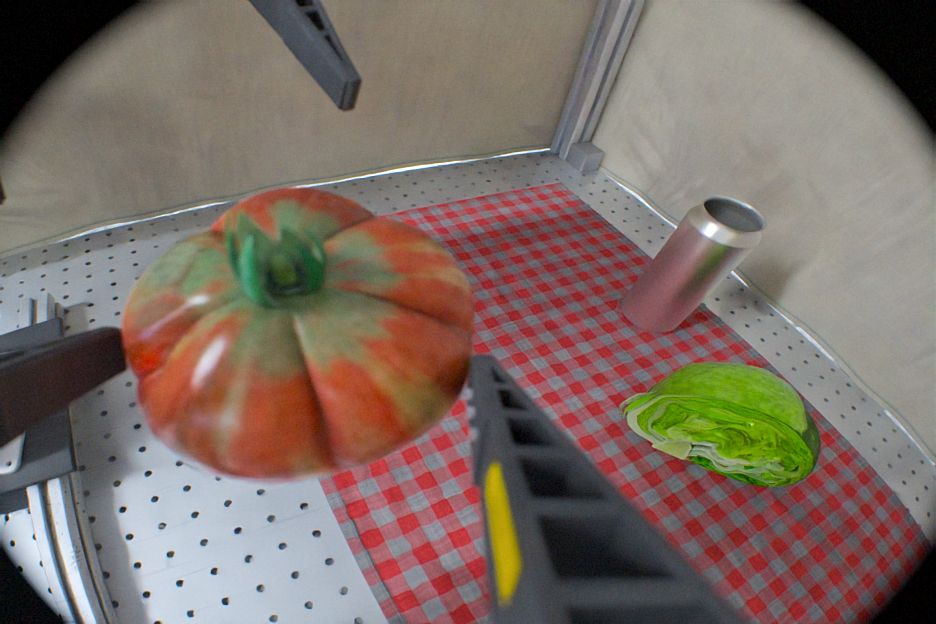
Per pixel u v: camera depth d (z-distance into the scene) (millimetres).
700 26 448
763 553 337
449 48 490
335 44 118
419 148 607
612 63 556
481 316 464
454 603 295
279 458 85
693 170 550
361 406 88
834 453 406
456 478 353
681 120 536
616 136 629
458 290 108
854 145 379
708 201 373
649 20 496
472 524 332
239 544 303
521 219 577
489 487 61
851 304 450
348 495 335
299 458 87
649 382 435
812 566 332
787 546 343
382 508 332
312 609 282
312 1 120
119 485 323
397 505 334
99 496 307
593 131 659
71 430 306
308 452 88
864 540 350
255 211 94
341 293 91
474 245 534
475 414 83
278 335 82
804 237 461
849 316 456
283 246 88
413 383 92
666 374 444
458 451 368
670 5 460
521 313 473
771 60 404
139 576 277
